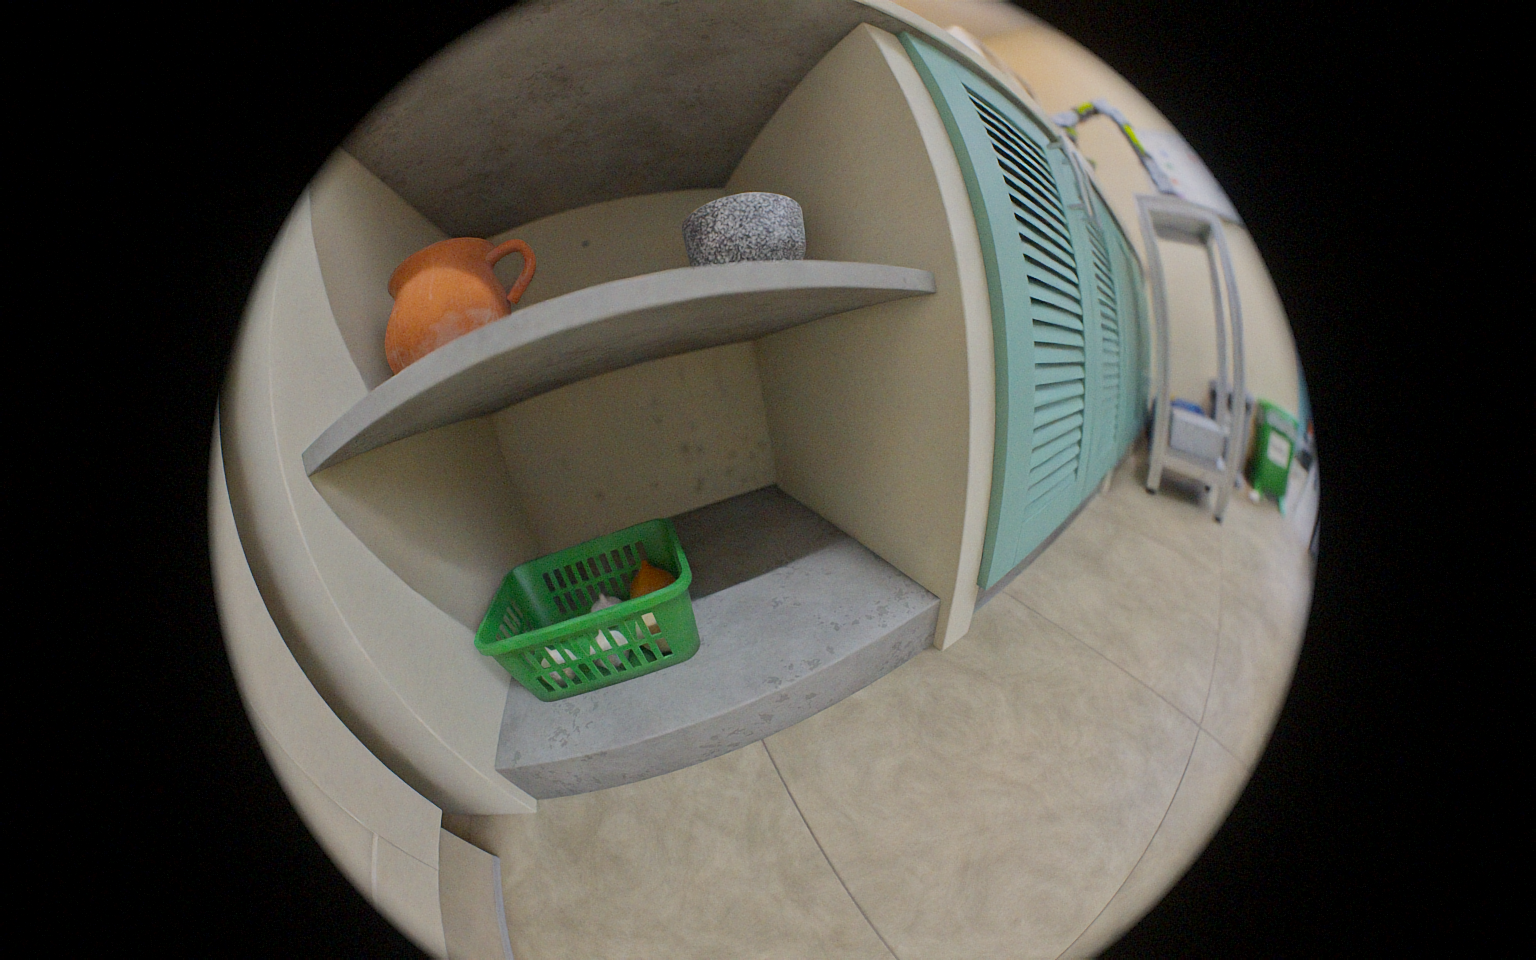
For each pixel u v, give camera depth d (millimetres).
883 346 356
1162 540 402
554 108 156
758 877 194
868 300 300
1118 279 390
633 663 381
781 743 344
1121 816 94
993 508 331
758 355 701
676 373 672
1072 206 230
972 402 274
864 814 242
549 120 176
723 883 189
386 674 141
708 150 383
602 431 652
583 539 706
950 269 229
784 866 204
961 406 285
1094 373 370
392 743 142
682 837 240
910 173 202
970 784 234
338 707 101
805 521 657
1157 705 170
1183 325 497
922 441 353
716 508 793
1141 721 172
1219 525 307
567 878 170
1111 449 524
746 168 435
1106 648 295
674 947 114
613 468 686
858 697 384
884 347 355
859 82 157
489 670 318
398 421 162
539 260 471
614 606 306
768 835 239
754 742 350
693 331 350
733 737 330
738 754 337
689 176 465
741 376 728
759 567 542
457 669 254
